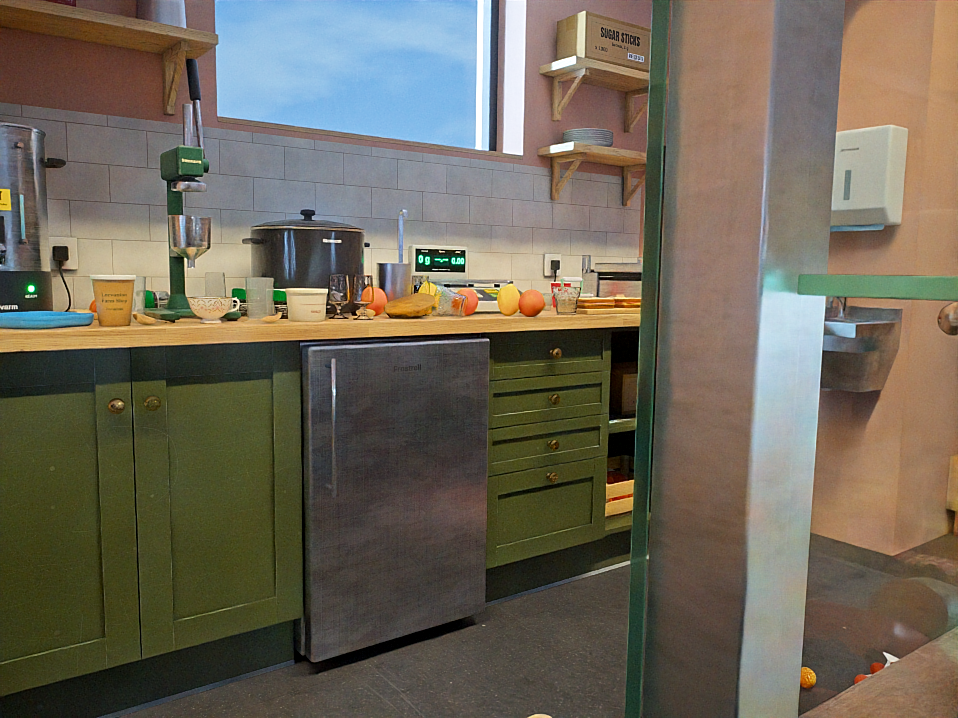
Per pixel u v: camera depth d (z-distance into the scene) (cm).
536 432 242.6
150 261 223.2
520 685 199.5
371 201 262.5
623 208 333.0
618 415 291.0
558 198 307.9
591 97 317.1
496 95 308.9
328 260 213.9
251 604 192.9
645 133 337.5
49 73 204.7
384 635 212.2
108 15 193.4
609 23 293.7
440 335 222.9
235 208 236.0
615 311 256.9
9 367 157.2
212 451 184.1
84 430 167.3
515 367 235.0
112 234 216.7
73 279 212.1
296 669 205.7
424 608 219.2
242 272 239.2
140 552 176.0
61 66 206.1
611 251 331.4
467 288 233.8
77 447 166.8
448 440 218.1
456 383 217.8
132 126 216.9
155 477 176.2
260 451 191.1
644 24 330.5
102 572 172.2
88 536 169.9
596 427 259.1
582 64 285.9
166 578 180.0
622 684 200.7
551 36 301.8
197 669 193.2
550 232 310.4
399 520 211.2
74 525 168.1
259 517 192.7
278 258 211.8
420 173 272.6
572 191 315.0
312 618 199.2
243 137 235.2
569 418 251.4
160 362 174.3
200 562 185.1
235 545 189.8
